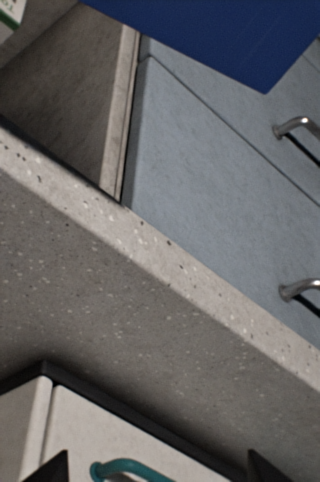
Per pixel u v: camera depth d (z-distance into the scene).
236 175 0.743
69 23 0.852
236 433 0.711
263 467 0.220
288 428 0.698
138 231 0.556
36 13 0.877
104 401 0.653
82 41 0.799
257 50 0.404
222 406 0.678
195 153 0.704
